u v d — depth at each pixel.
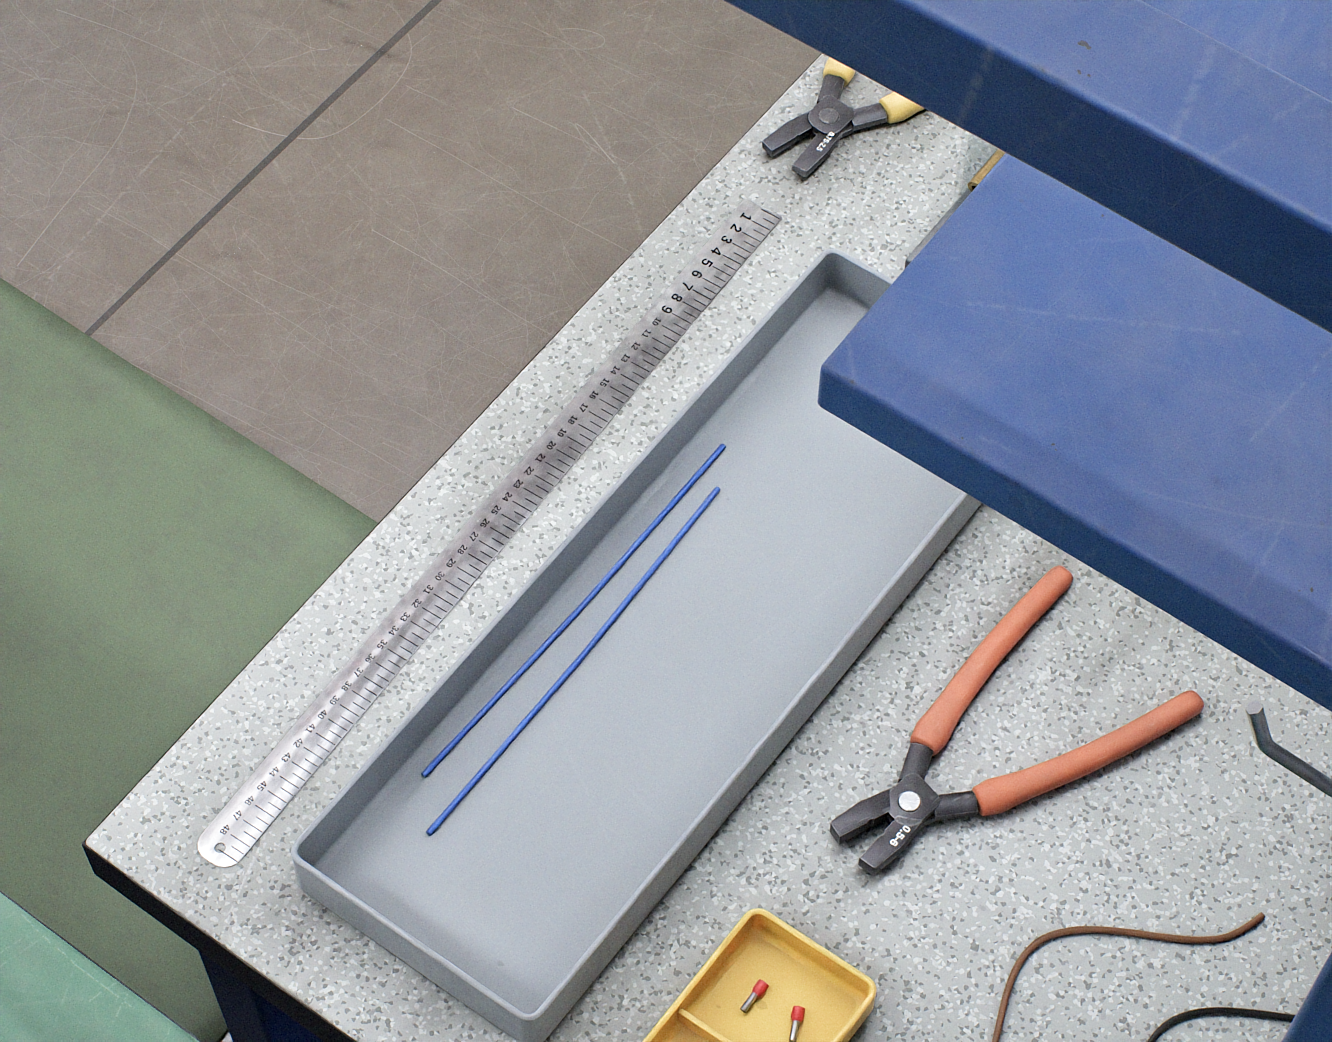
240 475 2.448
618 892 1.369
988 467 0.732
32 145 2.654
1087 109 0.541
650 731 1.416
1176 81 0.540
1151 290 0.761
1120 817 1.392
